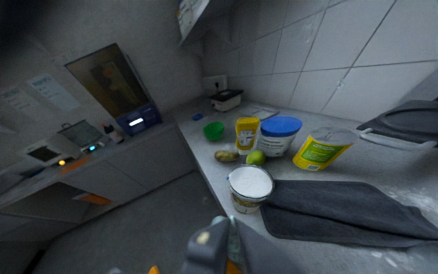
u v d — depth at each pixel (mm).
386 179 219
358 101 320
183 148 1182
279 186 272
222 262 77
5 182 1088
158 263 946
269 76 531
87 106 1066
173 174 1427
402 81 251
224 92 745
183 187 1472
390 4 228
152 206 1412
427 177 203
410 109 209
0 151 1067
